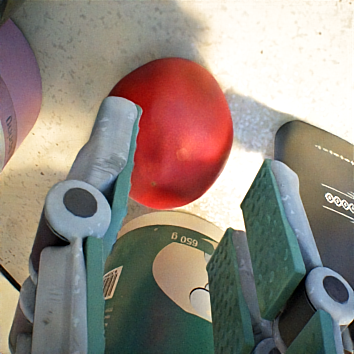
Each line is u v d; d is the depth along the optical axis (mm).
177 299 233
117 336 217
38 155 283
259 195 159
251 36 222
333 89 226
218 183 266
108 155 127
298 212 145
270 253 141
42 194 298
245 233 178
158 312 225
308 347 115
